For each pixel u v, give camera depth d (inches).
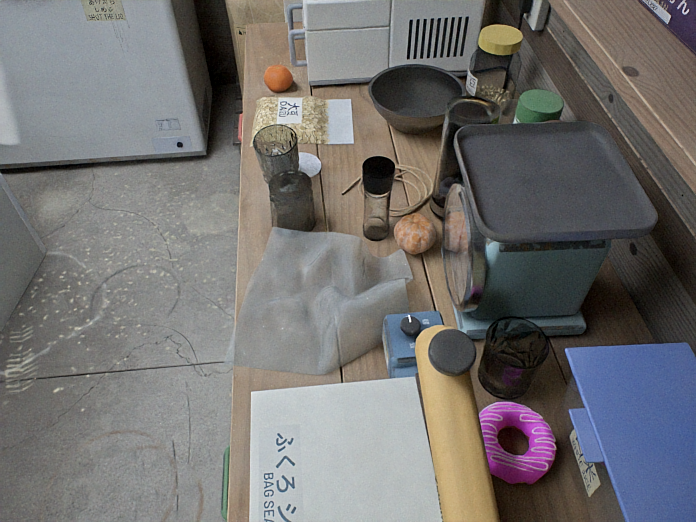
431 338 24.02
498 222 26.30
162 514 56.56
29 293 75.46
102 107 84.14
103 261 79.16
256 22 84.47
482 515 20.75
